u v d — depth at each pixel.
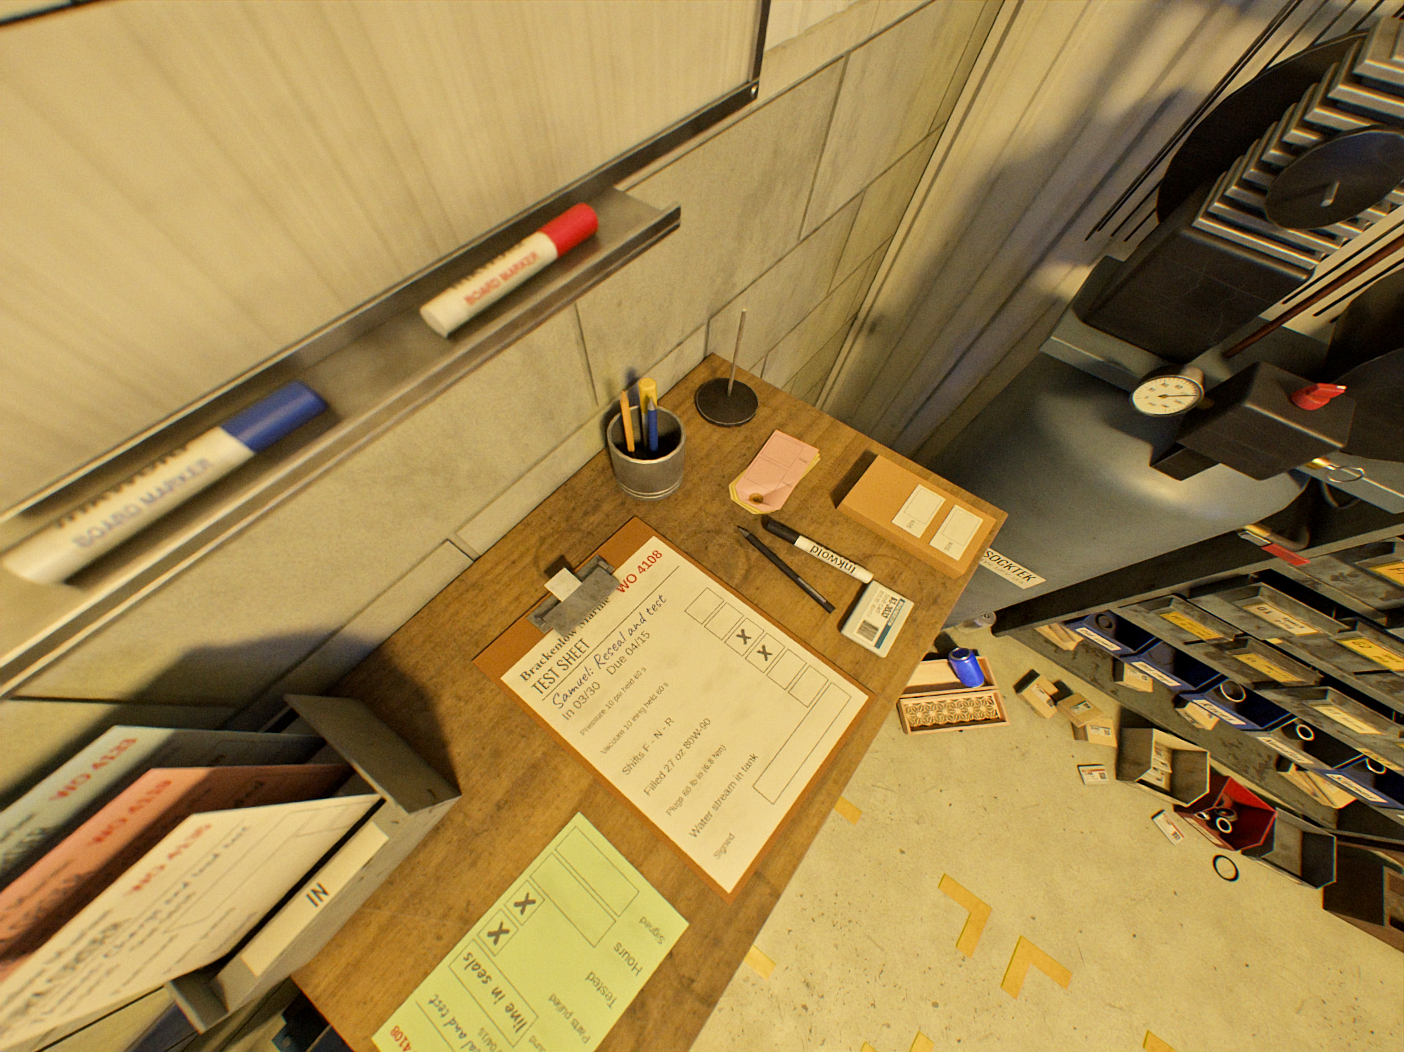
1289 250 0.473
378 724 0.410
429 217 0.236
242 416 0.198
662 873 0.384
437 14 0.190
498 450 0.413
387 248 0.229
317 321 0.225
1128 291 0.567
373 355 0.237
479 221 0.257
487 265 0.246
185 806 0.251
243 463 0.207
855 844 1.199
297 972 0.348
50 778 0.221
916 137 0.739
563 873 0.380
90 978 0.224
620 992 0.350
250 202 0.181
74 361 0.171
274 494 0.198
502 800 0.401
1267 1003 1.096
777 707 0.439
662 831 0.393
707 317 0.572
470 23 0.200
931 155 0.864
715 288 0.536
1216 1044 1.061
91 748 0.227
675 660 0.454
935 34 0.571
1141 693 1.324
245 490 0.190
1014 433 0.729
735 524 0.524
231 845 0.248
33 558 0.170
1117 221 0.779
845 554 0.514
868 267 1.000
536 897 0.373
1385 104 0.383
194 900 0.250
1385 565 0.672
